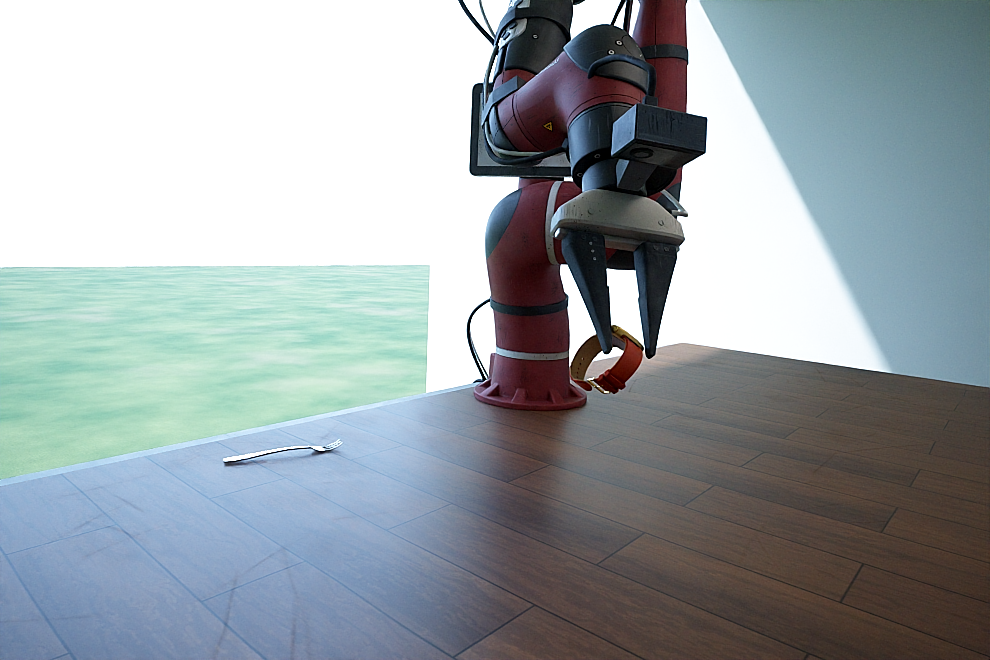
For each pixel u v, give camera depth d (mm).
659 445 926
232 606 483
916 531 667
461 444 892
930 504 742
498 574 549
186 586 507
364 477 755
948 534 662
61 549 553
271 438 880
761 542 630
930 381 1493
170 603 483
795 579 560
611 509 695
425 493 716
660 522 667
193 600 488
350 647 442
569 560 579
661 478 794
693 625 486
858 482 807
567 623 482
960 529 675
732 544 623
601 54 630
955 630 489
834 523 680
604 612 499
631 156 542
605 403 1157
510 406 1091
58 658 413
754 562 588
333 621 471
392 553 577
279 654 431
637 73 628
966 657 455
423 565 559
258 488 708
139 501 659
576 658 441
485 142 765
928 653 459
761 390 1320
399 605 496
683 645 460
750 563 586
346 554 572
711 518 682
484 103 800
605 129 601
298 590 510
